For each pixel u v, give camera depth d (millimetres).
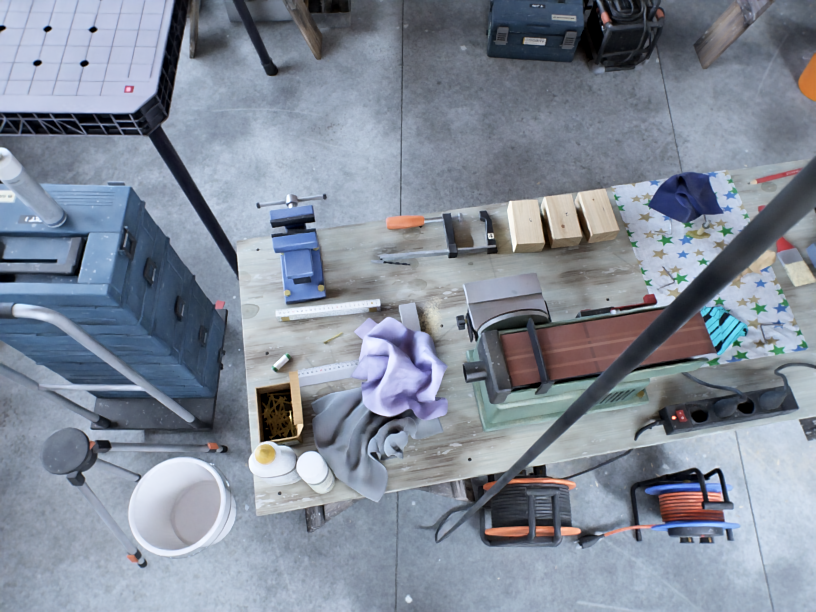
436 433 1313
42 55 1604
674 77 2843
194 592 1958
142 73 1588
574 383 1119
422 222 1497
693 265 1488
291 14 2618
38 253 1377
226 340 2294
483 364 1138
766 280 1475
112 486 2081
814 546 2050
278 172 2594
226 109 2720
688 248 1506
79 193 1417
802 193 153
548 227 1499
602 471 2132
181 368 1776
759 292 1462
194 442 2144
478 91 2789
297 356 1378
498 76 2826
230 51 2853
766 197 1570
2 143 2623
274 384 1289
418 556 2013
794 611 1972
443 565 2004
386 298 1438
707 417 1303
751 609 1971
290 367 1367
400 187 2581
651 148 2681
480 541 2035
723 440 2183
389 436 1253
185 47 2856
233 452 2133
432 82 2804
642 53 2898
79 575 1972
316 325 1408
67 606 1937
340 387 1352
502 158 2645
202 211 1959
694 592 1987
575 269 1478
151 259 1547
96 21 1655
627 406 1330
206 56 2838
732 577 2007
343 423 1293
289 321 1411
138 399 2062
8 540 2009
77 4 1679
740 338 1415
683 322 227
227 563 1994
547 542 1845
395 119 2717
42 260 1378
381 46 2884
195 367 1866
